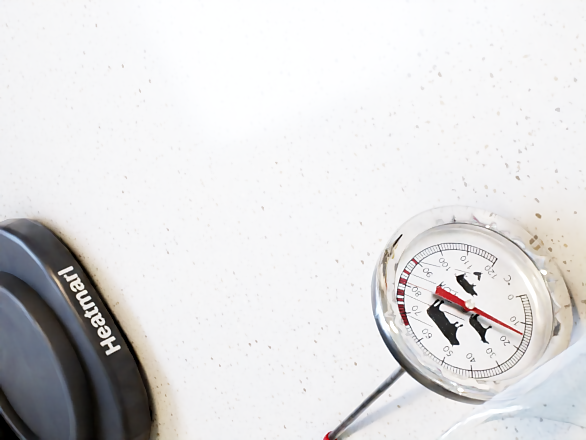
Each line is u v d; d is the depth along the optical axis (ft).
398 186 1.070
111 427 1.603
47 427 1.750
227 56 1.193
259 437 1.432
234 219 1.295
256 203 1.251
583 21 0.851
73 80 1.453
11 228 1.636
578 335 0.969
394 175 1.068
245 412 1.436
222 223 1.317
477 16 0.924
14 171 1.682
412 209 1.067
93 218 1.550
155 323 1.528
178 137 1.320
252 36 1.150
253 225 1.271
